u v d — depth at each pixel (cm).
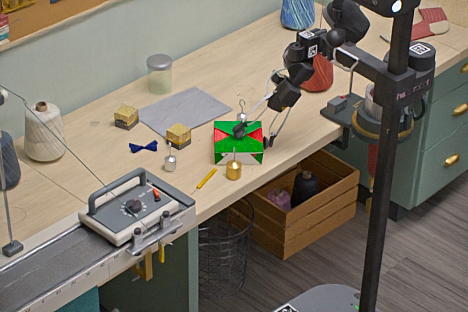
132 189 279.7
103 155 310.7
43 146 302.8
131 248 268.2
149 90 338.9
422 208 415.0
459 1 389.6
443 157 397.2
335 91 340.0
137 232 266.5
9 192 296.2
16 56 305.7
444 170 402.8
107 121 324.7
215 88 340.4
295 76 296.8
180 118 325.8
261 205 385.2
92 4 316.7
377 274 312.1
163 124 323.1
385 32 370.7
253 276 382.6
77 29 318.4
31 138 302.4
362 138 317.8
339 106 324.9
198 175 303.7
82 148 313.4
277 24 374.2
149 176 289.7
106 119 325.6
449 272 385.8
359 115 317.8
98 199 283.7
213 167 306.8
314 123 325.4
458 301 373.8
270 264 387.9
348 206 403.6
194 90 338.8
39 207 291.2
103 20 324.6
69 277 258.7
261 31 370.1
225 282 379.9
